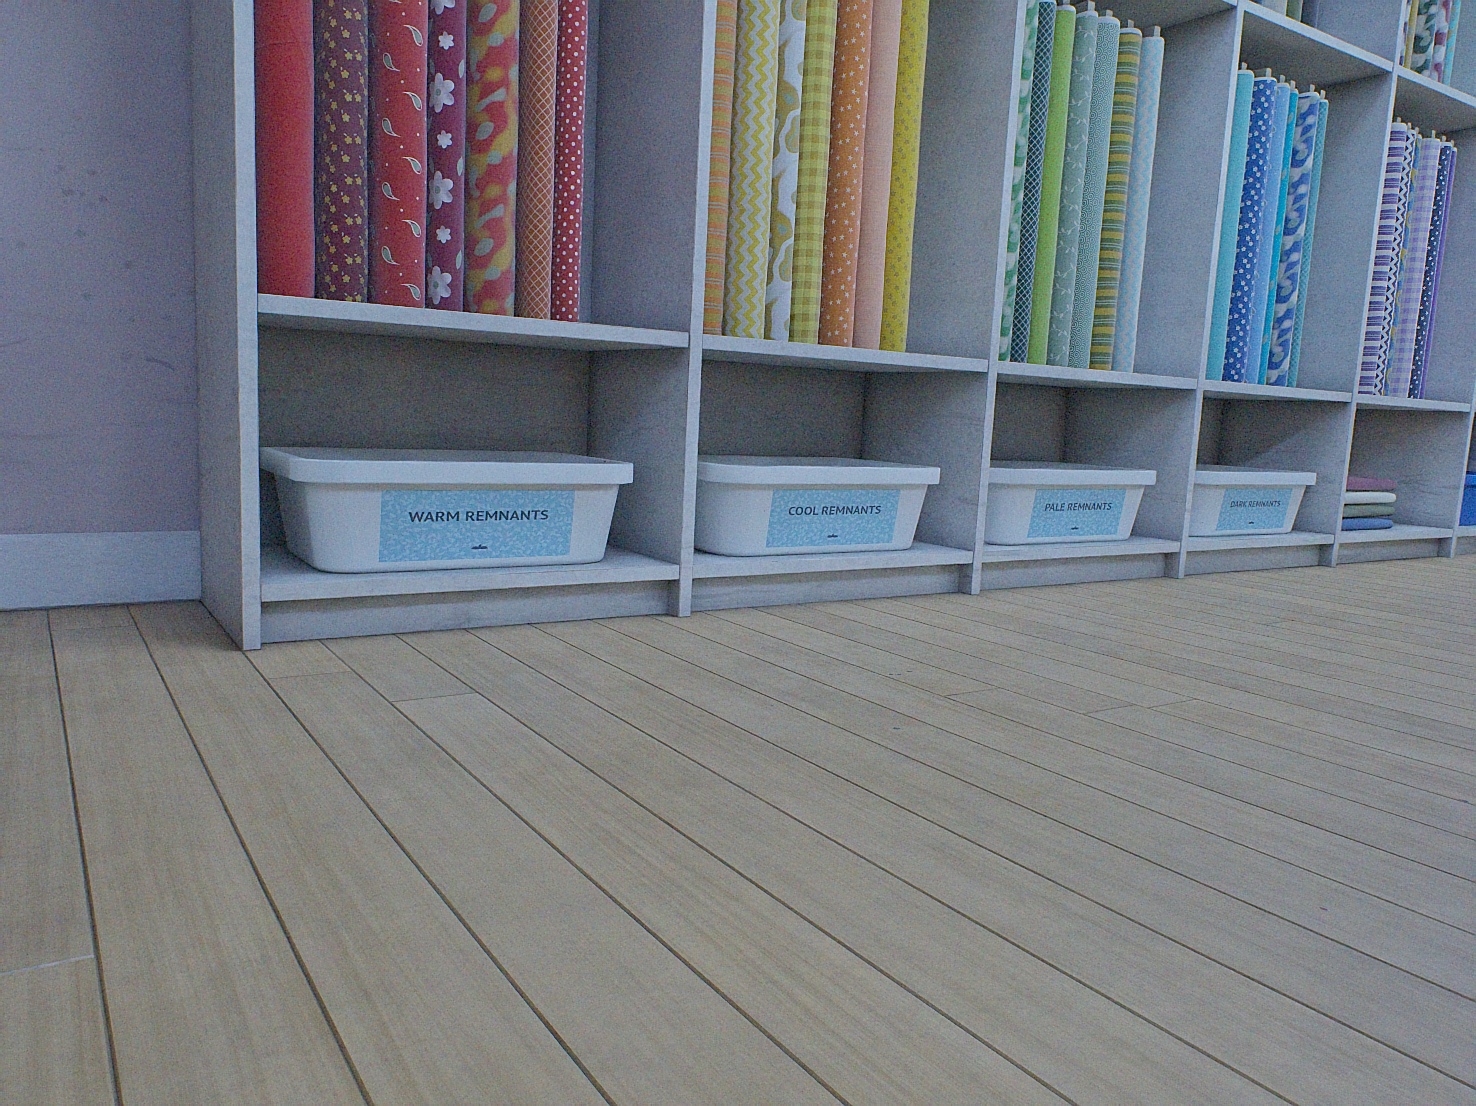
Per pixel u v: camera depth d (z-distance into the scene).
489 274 1.271
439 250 1.237
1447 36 2.378
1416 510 2.685
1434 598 1.943
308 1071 0.447
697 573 1.442
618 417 1.555
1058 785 0.845
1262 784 0.871
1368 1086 0.473
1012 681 1.173
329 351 1.424
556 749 0.872
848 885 0.648
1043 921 0.614
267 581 1.162
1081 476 1.853
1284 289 2.159
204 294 1.271
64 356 1.283
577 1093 0.442
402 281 1.206
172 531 1.364
